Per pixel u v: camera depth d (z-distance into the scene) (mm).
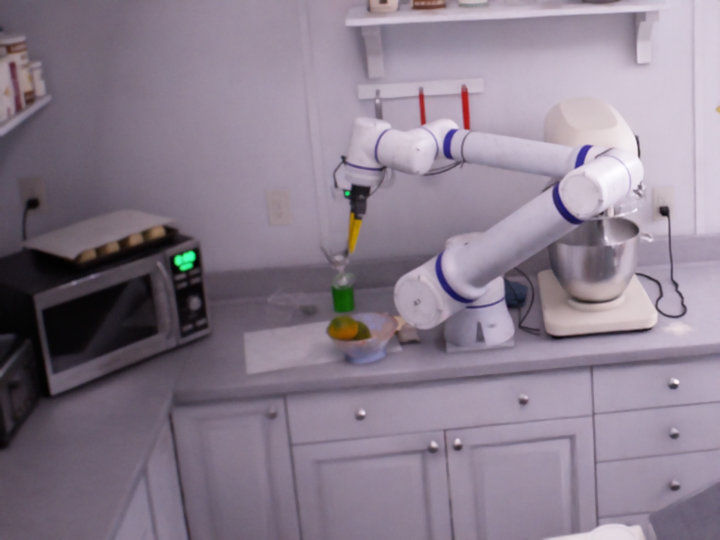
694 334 3415
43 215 3574
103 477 2713
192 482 3237
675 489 3460
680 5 3728
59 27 3437
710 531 2382
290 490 3292
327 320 3573
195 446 3213
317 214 3715
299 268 3730
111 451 2829
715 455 3487
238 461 3243
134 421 2974
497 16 3382
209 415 3195
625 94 3776
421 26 3611
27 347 3008
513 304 3630
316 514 3325
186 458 3215
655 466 3463
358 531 3361
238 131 3604
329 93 3620
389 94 3635
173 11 3478
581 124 3291
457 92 3669
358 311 3635
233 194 3654
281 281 3514
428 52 3636
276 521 3321
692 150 3865
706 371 3407
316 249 3745
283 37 3551
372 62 3582
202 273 3413
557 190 2901
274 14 3529
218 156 3615
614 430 3409
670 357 3350
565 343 3375
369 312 3395
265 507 3297
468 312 3330
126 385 3172
